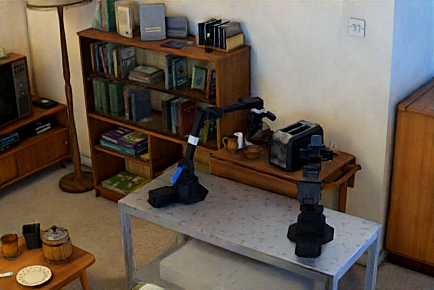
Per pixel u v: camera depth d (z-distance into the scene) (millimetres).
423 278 3764
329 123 3740
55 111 4914
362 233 3098
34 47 5122
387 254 3963
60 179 4951
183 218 3277
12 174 4776
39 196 4789
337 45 3536
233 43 3787
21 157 4785
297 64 3733
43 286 3095
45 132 4971
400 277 3787
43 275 3162
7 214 4567
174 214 3313
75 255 3327
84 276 3292
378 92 3484
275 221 3225
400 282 3744
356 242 3033
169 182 3612
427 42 3724
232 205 3374
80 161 4872
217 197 3451
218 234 3139
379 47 3389
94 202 4693
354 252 2962
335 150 3631
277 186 3469
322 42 3586
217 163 3669
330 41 3554
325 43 3577
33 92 5292
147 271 3682
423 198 3617
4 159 4689
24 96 4705
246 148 3645
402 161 3622
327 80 3651
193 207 3369
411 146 3557
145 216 3368
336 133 3734
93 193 4810
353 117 3631
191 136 3402
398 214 3752
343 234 3098
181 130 4099
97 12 4267
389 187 3757
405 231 3761
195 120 3387
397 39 3377
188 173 3398
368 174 3697
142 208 3374
